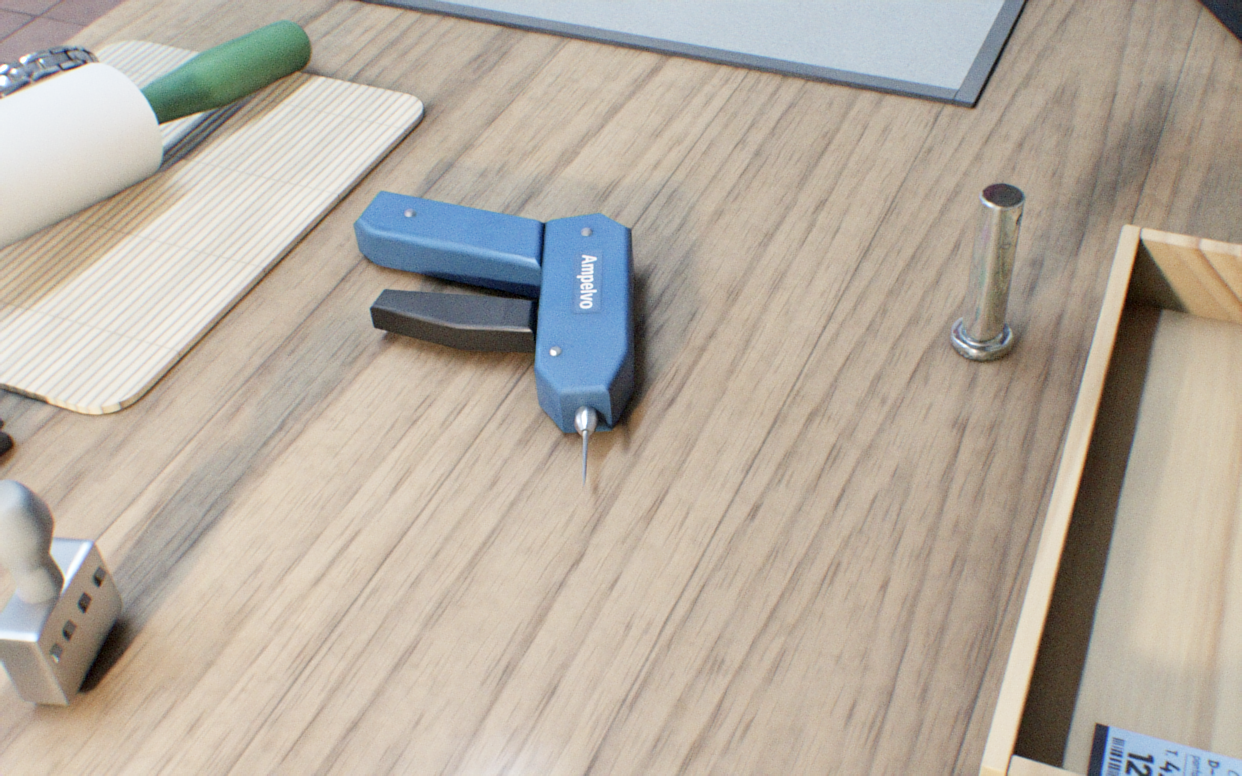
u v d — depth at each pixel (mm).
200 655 471
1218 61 725
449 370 572
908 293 597
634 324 589
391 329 580
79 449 546
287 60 722
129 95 637
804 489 516
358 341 588
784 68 730
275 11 804
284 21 731
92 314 600
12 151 593
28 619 436
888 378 559
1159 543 481
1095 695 437
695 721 445
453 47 766
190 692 461
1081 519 490
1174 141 673
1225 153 664
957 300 592
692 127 698
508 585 489
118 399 560
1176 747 421
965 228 629
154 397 567
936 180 657
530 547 501
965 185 653
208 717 453
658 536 502
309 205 654
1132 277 567
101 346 585
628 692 454
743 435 538
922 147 677
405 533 508
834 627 470
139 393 565
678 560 494
